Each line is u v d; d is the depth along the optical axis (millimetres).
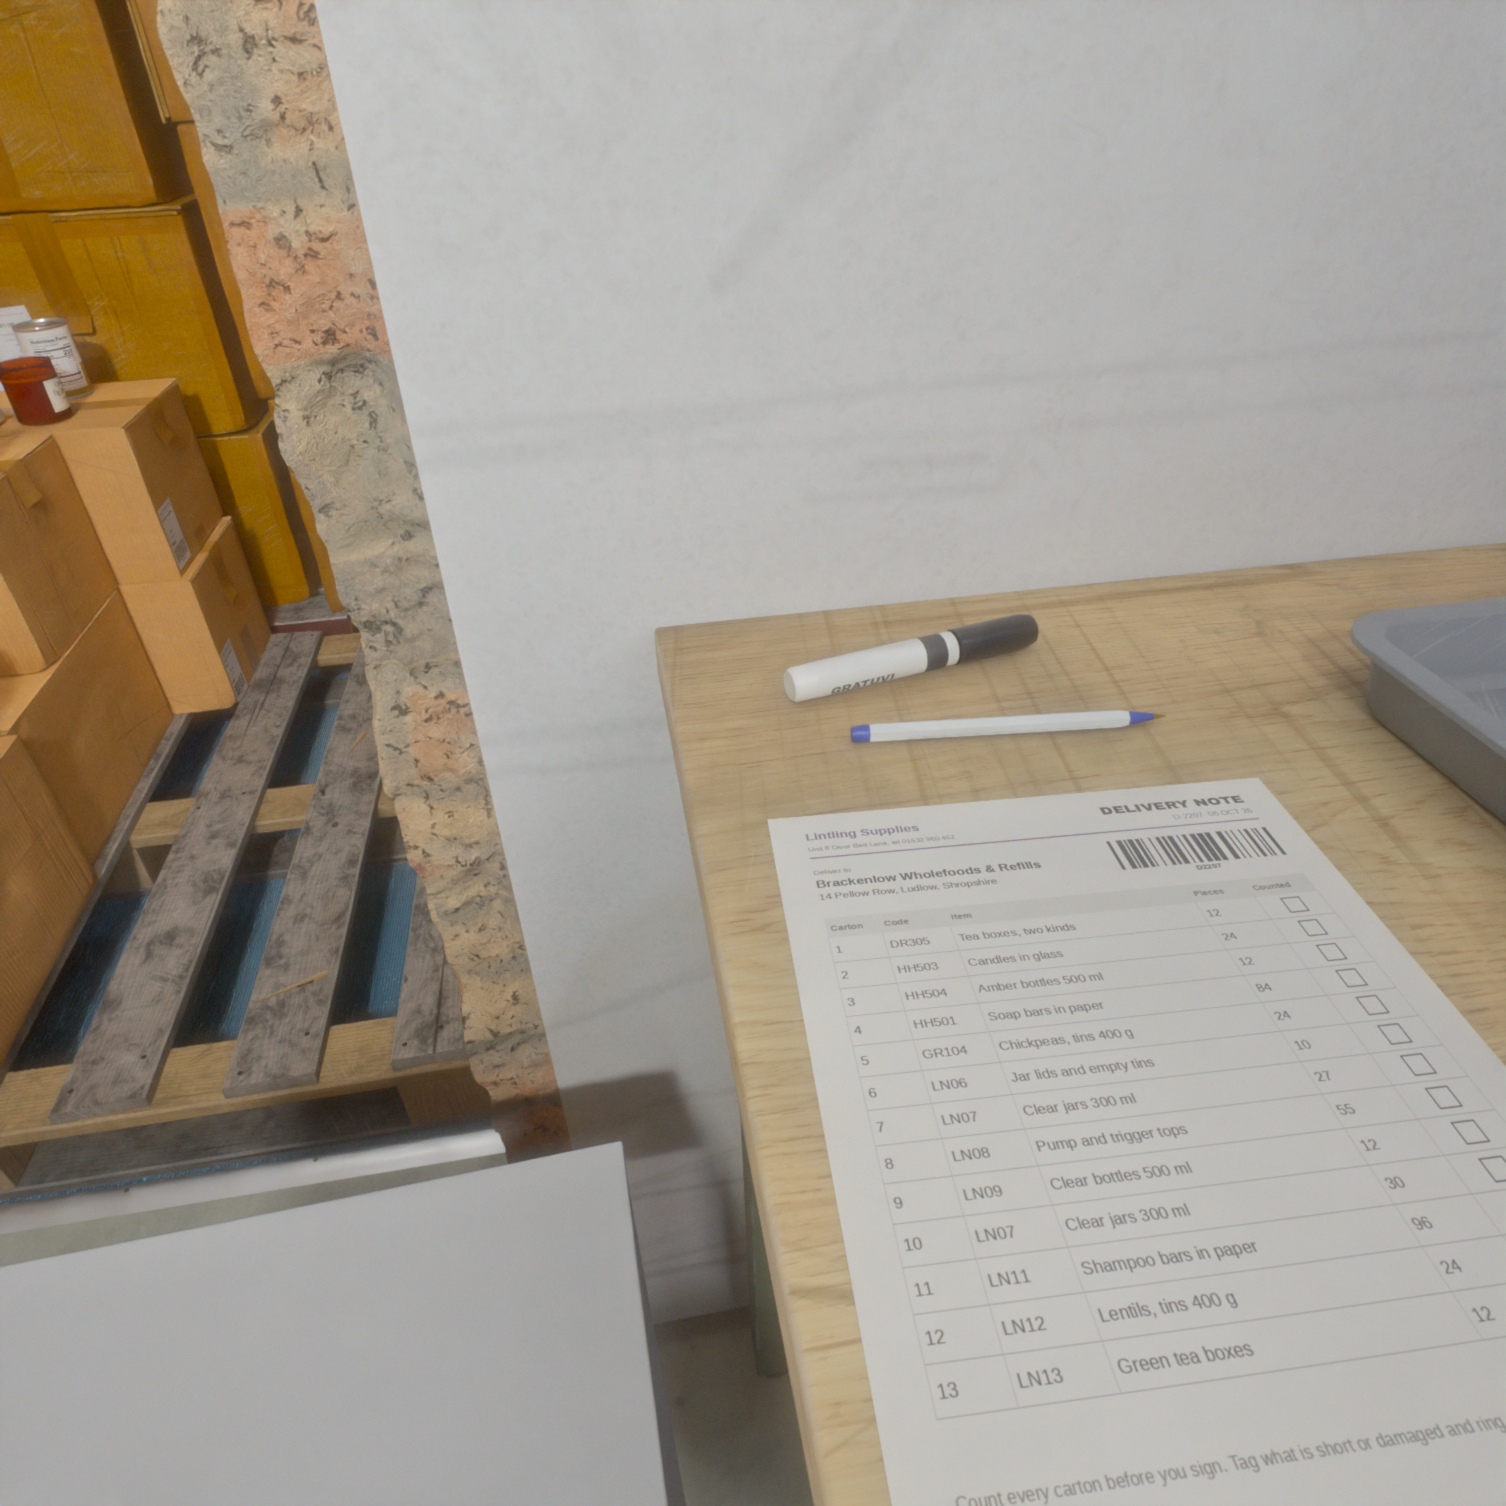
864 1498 210
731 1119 814
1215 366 509
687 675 490
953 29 403
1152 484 543
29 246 1585
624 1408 413
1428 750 414
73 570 1417
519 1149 794
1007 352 486
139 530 1507
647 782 598
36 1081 1100
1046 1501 209
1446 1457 213
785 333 462
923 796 408
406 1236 475
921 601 551
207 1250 471
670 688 481
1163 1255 251
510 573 505
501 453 470
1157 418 520
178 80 367
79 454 1430
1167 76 427
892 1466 215
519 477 478
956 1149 277
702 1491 876
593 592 520
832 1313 241
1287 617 528
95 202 1568
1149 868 370
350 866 1361
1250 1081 293
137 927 1270
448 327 434
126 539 1511
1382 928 342
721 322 454
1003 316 475
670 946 683
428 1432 407
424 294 425
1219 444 536
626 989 700
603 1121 784
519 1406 414
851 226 440
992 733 440
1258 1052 301
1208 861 372
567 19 379
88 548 1466
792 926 349
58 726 1326
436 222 410
